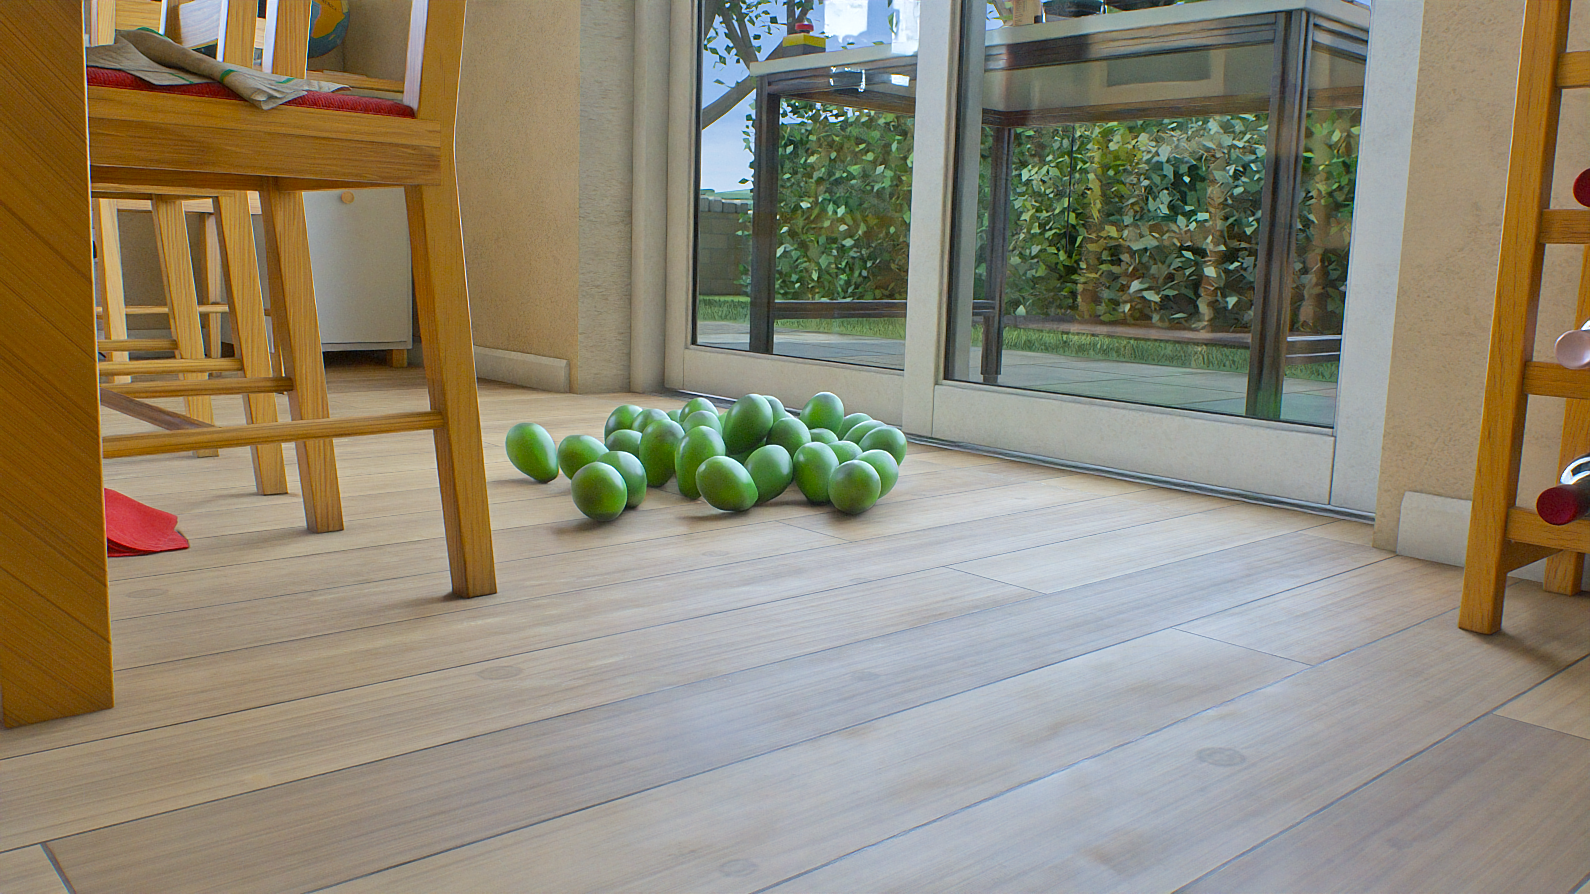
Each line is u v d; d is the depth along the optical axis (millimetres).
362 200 3206
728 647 1068
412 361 3454
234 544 1369
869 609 1196
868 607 1202
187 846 686
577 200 2799
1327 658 1085
